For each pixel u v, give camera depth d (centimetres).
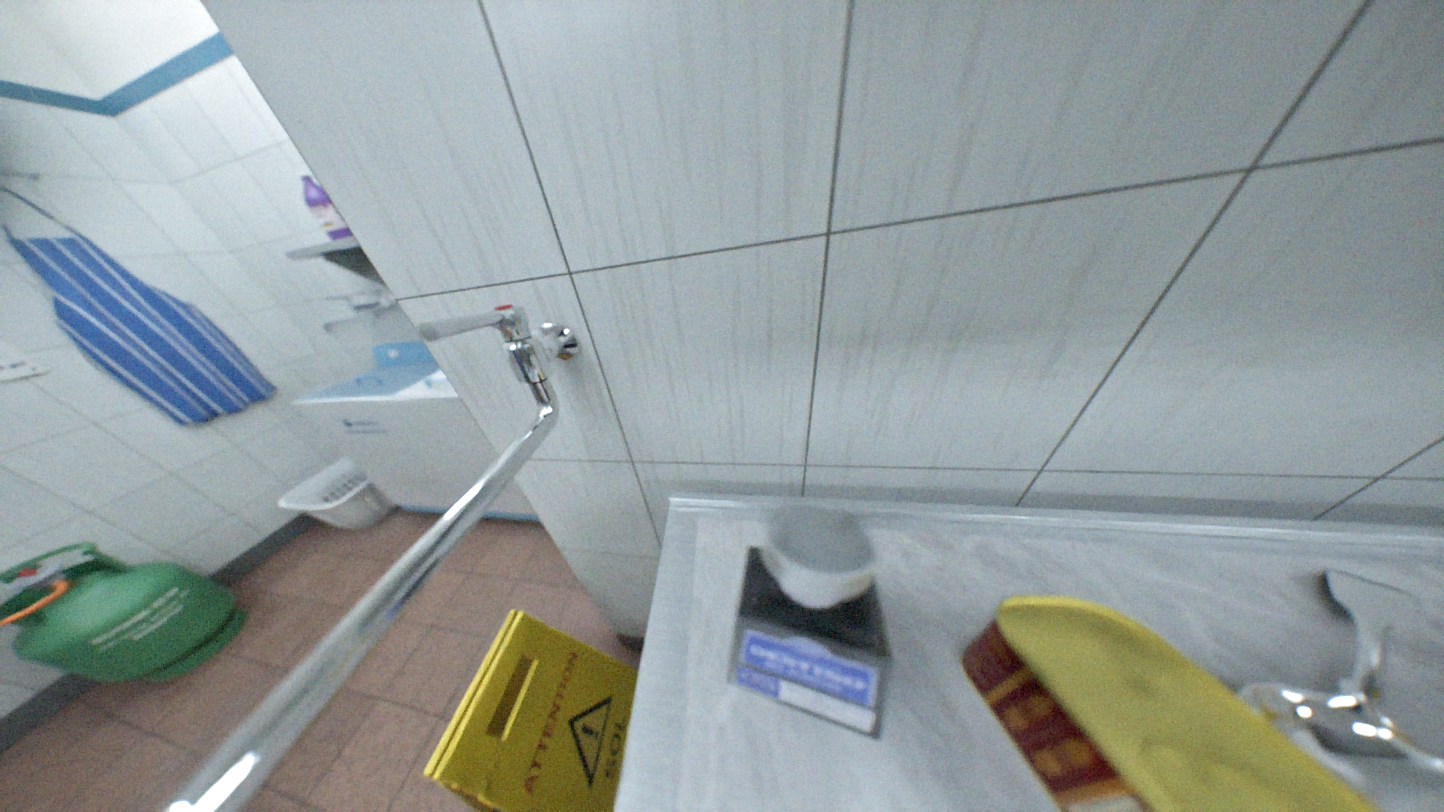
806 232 24.9
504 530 141.2
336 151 28.3
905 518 31.0
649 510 51.1
